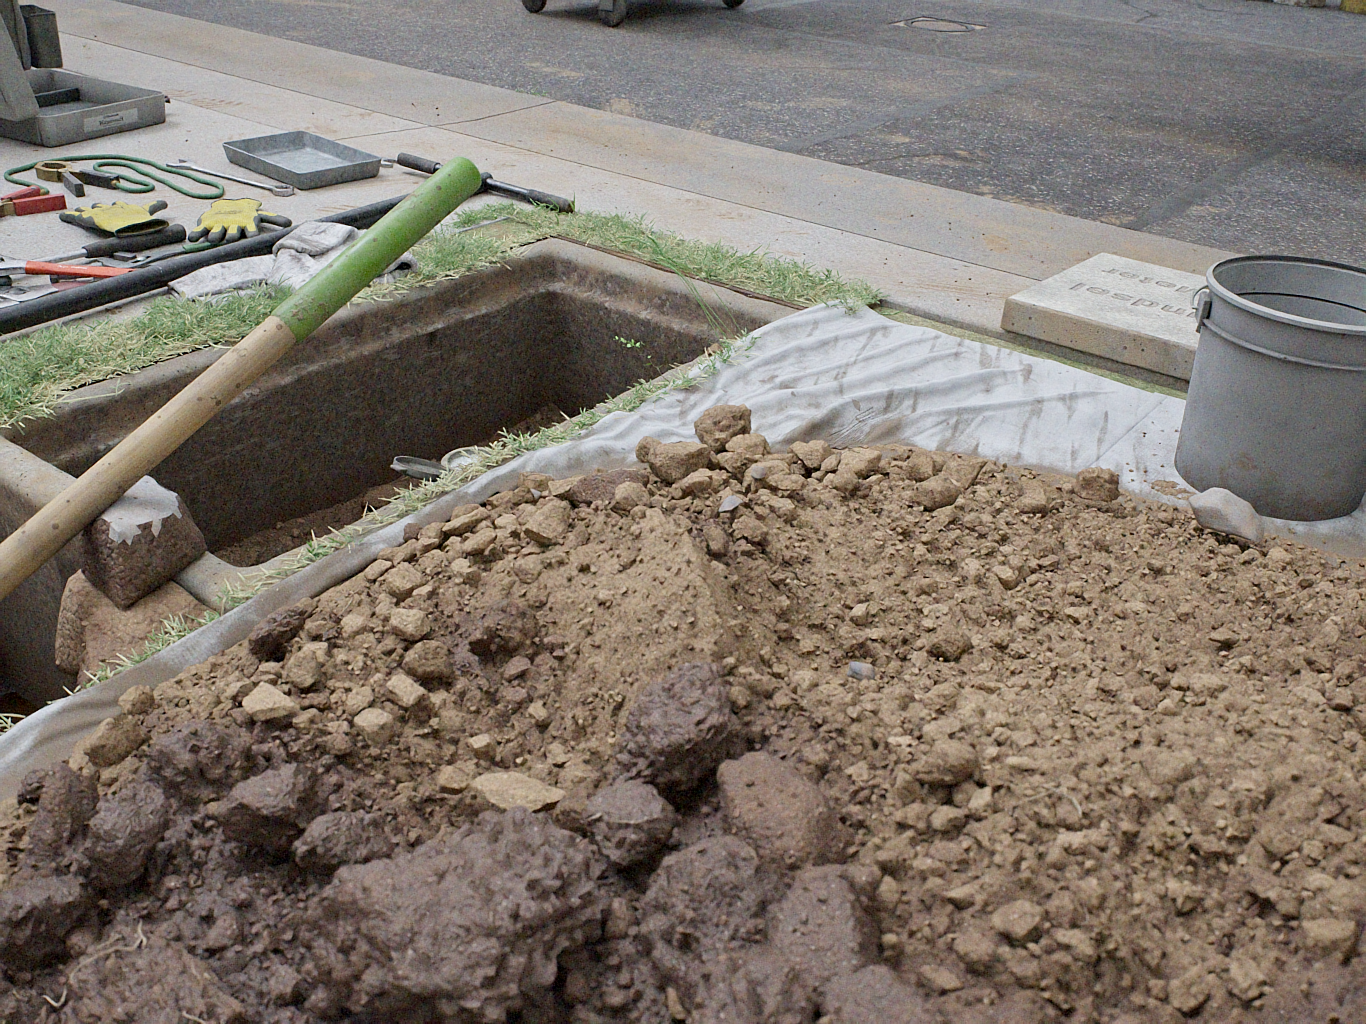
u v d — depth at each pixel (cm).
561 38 391.1
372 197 234.0
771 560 118.8
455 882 65.3
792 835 70.6
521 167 258.9
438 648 99.5
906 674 109.3
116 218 204.3
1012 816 71.3
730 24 429.0
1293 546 141.3
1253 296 155.7
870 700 92.7
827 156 282.3
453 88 323.8
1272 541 142.1
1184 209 259.2
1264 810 74.4
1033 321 187.5
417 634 102.7
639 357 208.4
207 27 378.6
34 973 77.1
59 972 77.3
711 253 212.7
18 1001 75.8
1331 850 67.6
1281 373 139.0
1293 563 129.4
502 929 63.6
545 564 103.9
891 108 328.1
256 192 233.1
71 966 76.4
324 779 88.6
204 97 295.6
